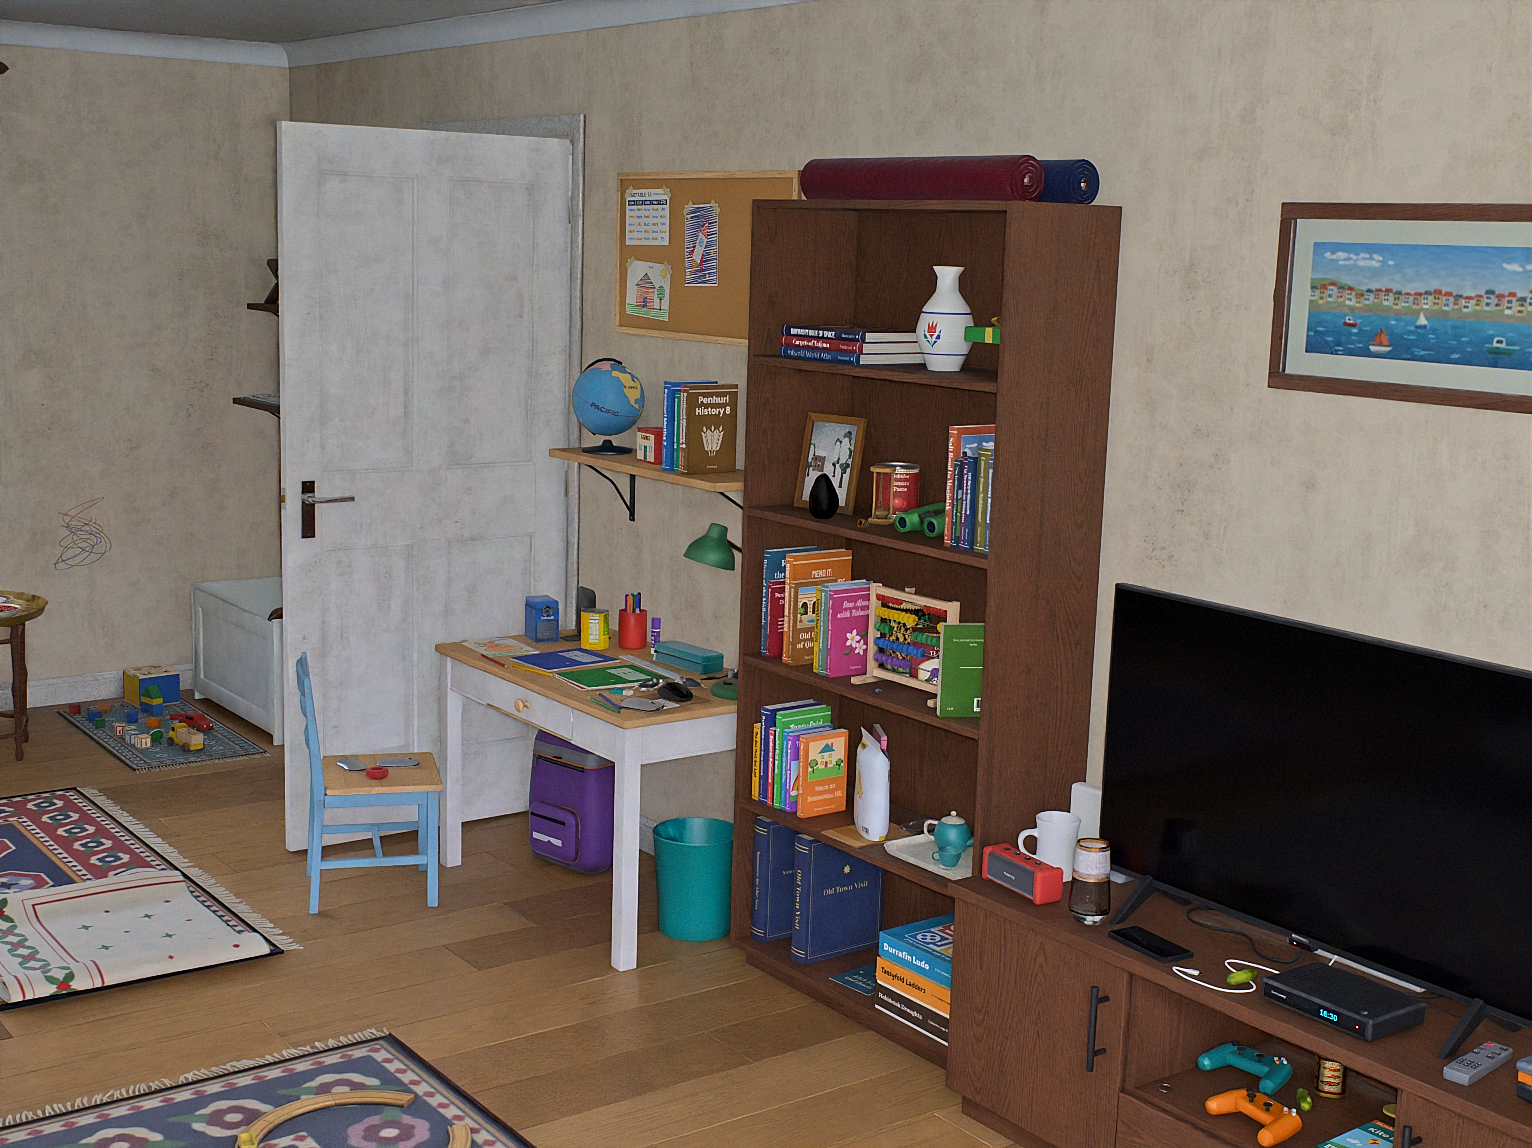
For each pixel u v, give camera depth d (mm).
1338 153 3426
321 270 5131
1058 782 3977
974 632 3927
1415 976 3148
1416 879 3131
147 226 6833
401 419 5332
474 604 5564
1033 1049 3628
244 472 7194
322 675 5310
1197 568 3765
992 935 3696
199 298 6987
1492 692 2992
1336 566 3500
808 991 4458
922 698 4104
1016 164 3784
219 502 7155
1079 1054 3530
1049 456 3810
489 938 4761
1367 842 3203
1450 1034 3033
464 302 5390
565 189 5520
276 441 7250
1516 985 2999
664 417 4869
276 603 7164
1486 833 3021
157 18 6189
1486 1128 2851
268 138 7044
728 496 4794
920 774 4449
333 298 5156
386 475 5329
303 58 6921
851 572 4594
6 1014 4221
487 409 5488
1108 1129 3485
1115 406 3904
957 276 4012
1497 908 3016
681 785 5313
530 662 5004
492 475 5528
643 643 5231
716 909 4783
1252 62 3562
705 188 4979
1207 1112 3363
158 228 6858
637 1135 3748
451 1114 3792
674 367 5177
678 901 4770
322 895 5028
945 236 4234
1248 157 3586
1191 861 3518
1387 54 3330
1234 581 3693
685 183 5050
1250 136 3579
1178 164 3722
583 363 5553
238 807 5757
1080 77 3910
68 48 6571
